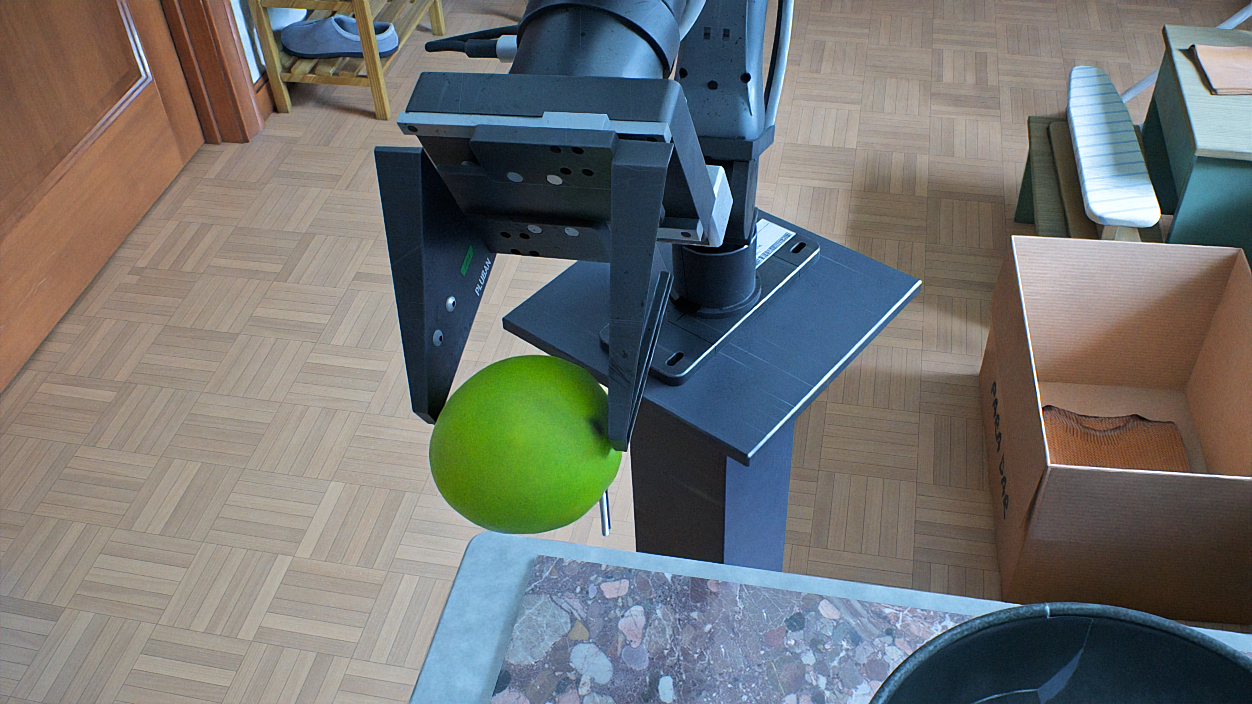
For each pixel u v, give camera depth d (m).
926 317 2.078
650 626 0.605
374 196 2.411
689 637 0.600
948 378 1.966
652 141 0.390
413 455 1.889
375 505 1.816
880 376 1.976
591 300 0.892
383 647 1.630
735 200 0.765
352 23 2.608
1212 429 1.784
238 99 2.517
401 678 1.593
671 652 0.594
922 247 2.220
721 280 0.838
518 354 2.051
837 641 0.594
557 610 0.615
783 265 0.898
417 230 0.415
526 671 0.589
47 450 1.927
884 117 2.550
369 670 1.604
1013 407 1.626
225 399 1.998
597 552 0.644
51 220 2.102
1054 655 0.527
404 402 1.976
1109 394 1.919
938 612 0.604
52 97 2.071
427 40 2.881
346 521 1.796
